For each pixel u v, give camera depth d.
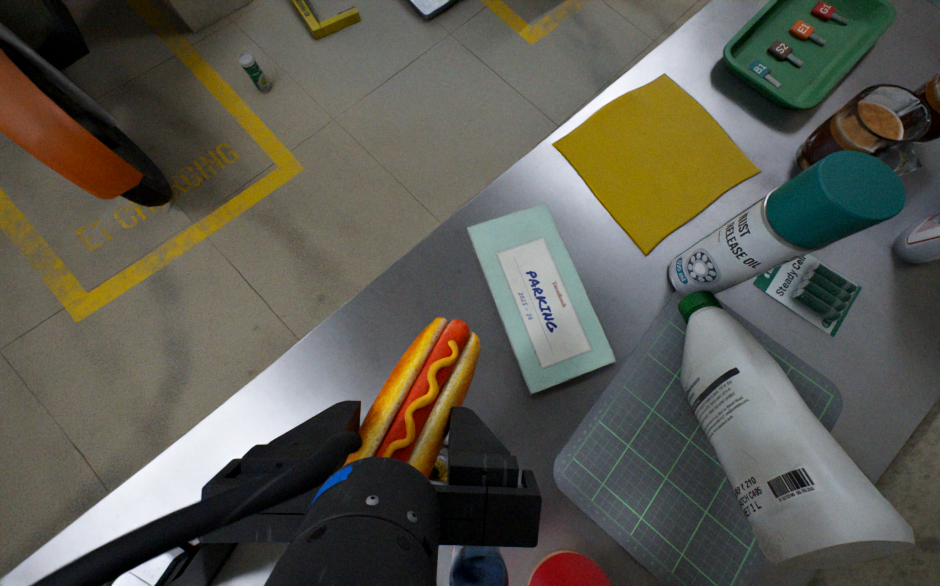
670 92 0.558
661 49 0.581
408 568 0.121
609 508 0.405
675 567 0.393
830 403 0.445
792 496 0.291
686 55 0.580
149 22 1.585
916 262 0.491
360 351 0.441
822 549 0.275
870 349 0.468
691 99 0.557
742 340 0.374
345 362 0.436
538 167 0.517
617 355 0.452
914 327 0.478
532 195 0.505
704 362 0.389
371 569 0.113
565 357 0.440
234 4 1.603
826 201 0.290
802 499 0.285
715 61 0.579
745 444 0.333
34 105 0.944
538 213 0.488
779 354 0.458
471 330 0.453
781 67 0.575
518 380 0.440
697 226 0.503
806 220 0.307
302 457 0.180
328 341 0.442
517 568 0.389
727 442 0.352
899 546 0.268
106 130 1.170
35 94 0.951
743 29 0.564
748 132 0.547
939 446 0.432
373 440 0.244
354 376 0.433
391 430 0.250
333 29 1.609
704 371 0.386
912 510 0.402
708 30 0.594
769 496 0.308
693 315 0.428
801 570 0.401
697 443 0.427
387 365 0.438
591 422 0.428
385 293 0.460
